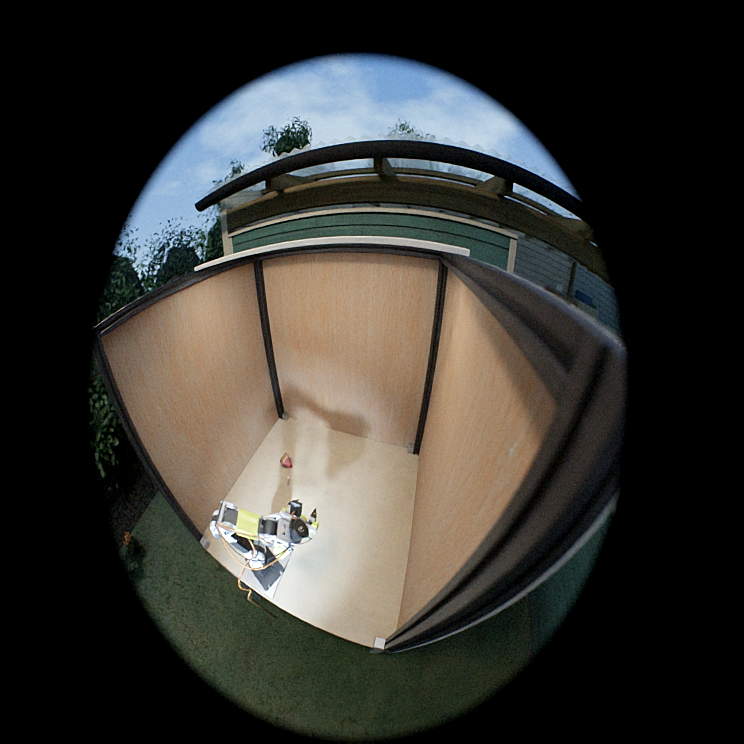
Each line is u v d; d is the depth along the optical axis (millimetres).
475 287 256
